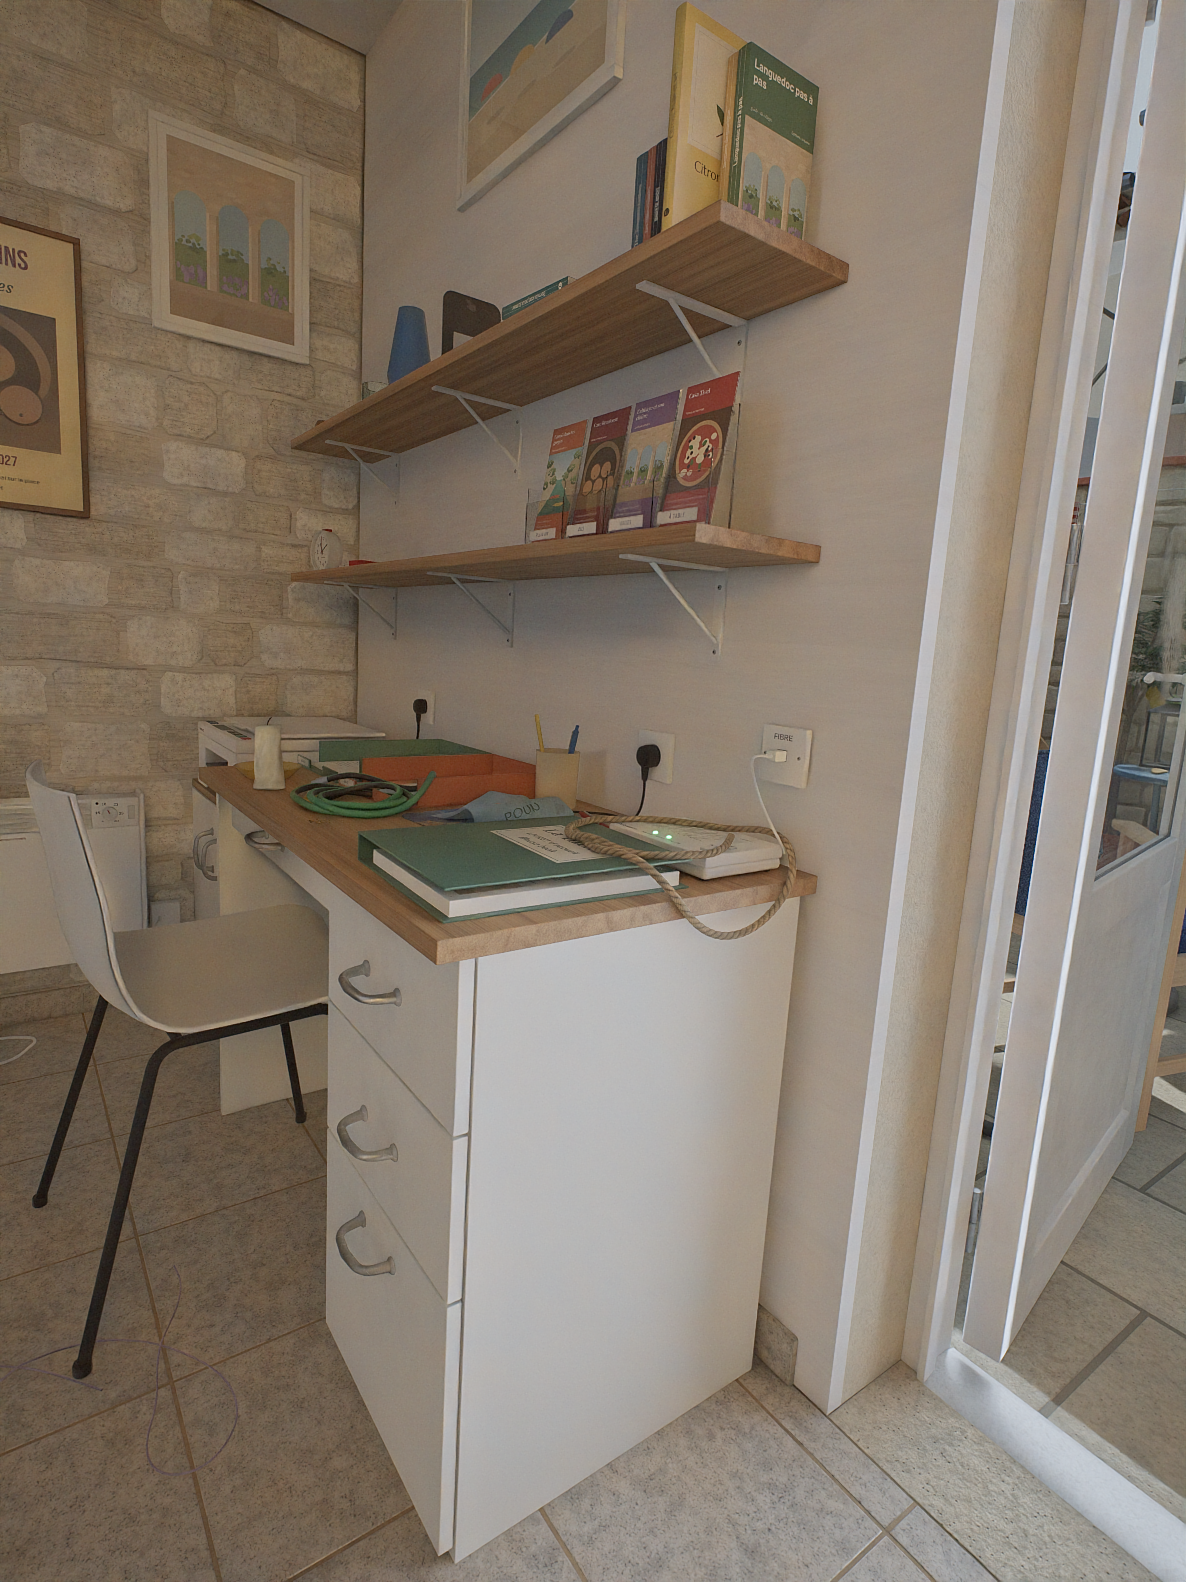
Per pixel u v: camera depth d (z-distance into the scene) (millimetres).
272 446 2247
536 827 1114
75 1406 1098
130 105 1942
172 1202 1495
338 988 1110
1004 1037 2379
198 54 2001
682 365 1285
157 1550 933
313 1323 1254
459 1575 927
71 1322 1228
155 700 2190
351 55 2208
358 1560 936
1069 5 943
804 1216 1166
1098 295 1021
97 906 1076
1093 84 958
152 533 2116
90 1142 1654
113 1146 1646
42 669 2034
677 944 981
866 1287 1156
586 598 1519
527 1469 980
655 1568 946
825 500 1080
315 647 2396
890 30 974
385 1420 1041
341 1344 1172
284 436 2256
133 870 2125
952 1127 1154
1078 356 996
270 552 2284
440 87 1884
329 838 1141
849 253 1033
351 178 2253
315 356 2276
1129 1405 1196
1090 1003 1361
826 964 1114
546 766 1428
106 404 2013
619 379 1412
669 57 1277
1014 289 972
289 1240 1419
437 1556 945
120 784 2167
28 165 1858
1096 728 1080
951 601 1002
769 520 1158
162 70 1967
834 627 1078
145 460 2086
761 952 1074
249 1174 1584
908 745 999
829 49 1043
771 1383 1196
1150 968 1698
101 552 2059
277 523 2284
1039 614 1042
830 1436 1120
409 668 2174
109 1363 1164
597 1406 1034
